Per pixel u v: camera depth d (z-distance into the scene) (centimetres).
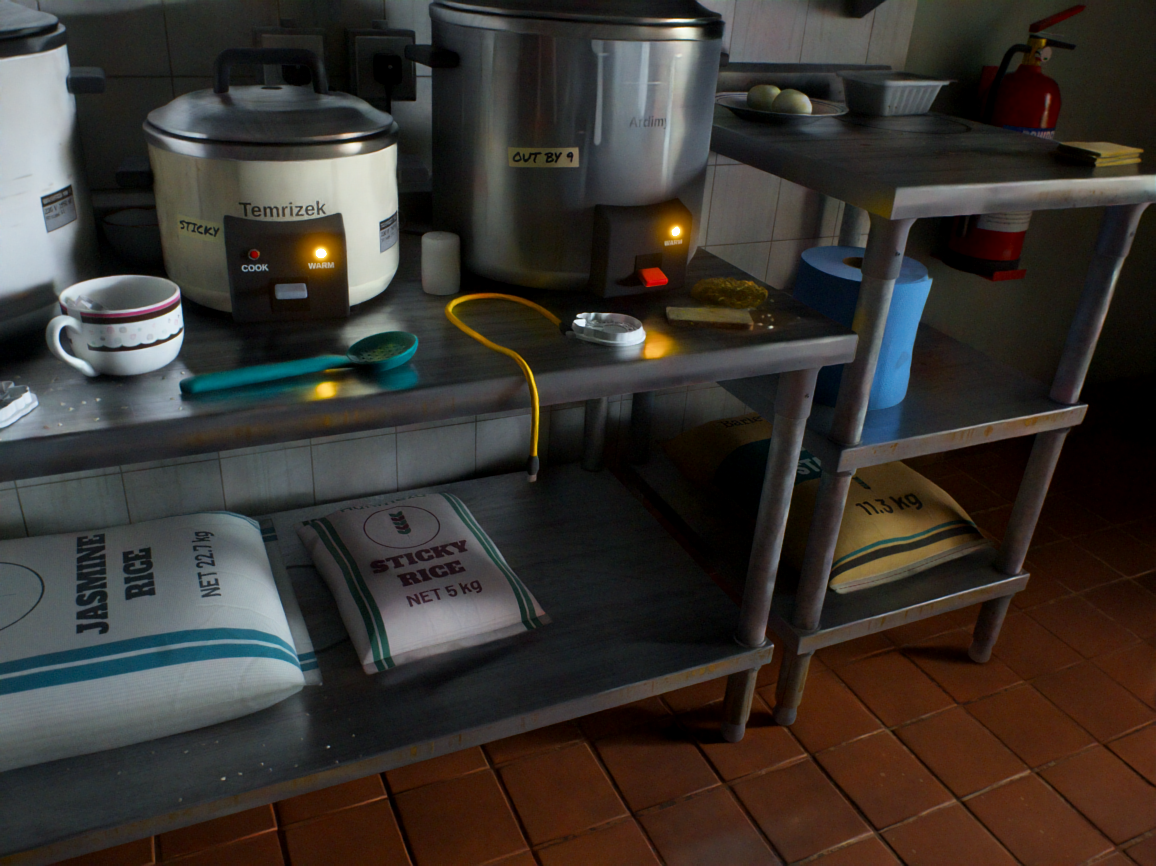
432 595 135.2
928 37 180.7
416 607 133.2
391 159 109.2
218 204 99.8
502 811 136.0
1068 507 222.8
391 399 95.1
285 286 100.8
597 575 154.2
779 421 124.3
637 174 113.7
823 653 171.1
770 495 129.0
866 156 125.1
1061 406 145.7
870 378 125.4
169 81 132.0
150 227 120.1
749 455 170.8
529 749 146.9
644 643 139.9
